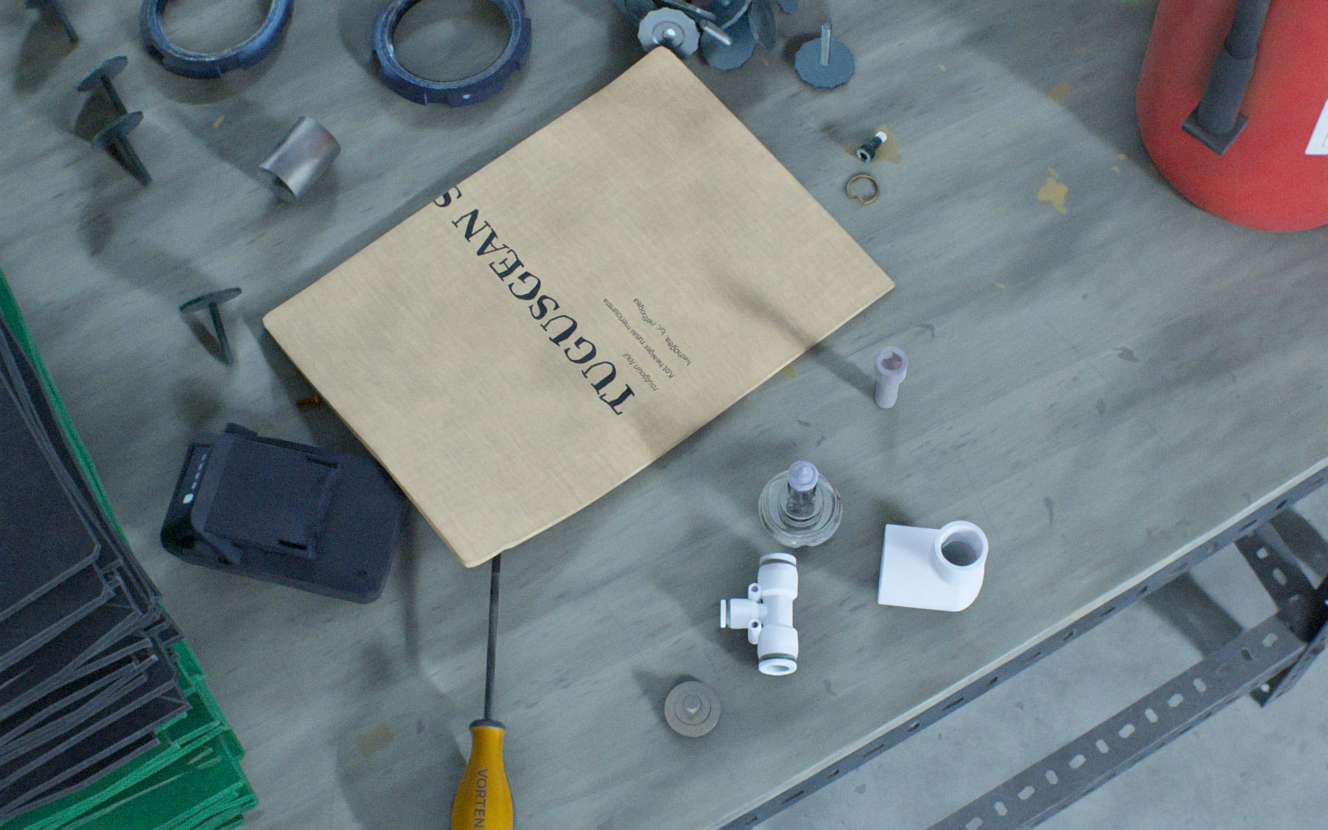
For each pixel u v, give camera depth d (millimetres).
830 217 1160
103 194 1195
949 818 1604
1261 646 1653
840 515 1058
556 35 1229
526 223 1167
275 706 1051
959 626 1055
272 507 1060
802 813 1783
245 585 1082
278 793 1031
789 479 1021
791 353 1124
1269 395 1105
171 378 1138
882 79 1205
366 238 1172
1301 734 1790
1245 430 1096
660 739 1036
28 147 1213
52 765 878
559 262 1155
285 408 1127
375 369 1123
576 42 1226
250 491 1064
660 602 1068
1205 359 1116
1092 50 1209
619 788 1025
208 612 1076
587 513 1092
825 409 1113
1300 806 1760
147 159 1204
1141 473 1088
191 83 1227
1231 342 1120
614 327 1135
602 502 1094
